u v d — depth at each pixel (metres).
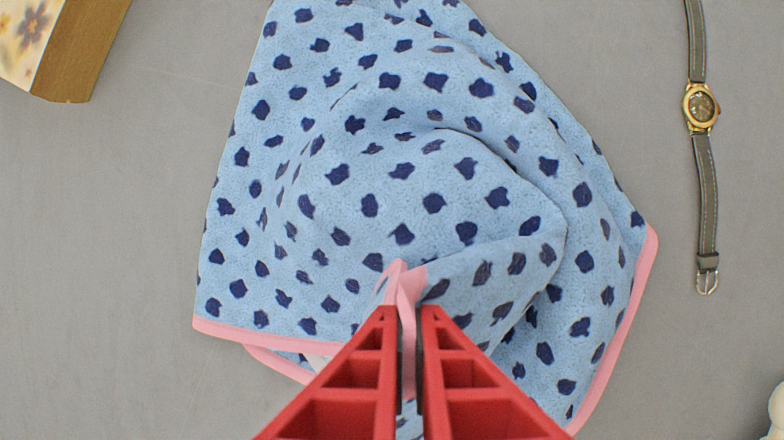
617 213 0.179
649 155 0.185
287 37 0.184
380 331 0.092
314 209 0.167
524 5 0.188
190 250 0.216
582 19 0.185
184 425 0.223
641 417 0.191
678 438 0.188
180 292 0.218
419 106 0.171
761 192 0.177
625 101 0.185
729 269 0.181
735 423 0.183
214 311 0.203
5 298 0.237
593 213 0.156
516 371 0.175
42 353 0.235
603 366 0.190
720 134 0.179
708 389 0.185
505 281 0.124
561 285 0.158
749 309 0.180
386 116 0.176
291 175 0.183
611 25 0.183
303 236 0.176
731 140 0.178
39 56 0.179
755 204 0.178
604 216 0.160
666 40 0.180
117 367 0.227
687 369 0.186
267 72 0.190
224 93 0.209
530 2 0.188
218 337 0.216
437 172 0.163
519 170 0.170
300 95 0.196
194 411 0.221
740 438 0.183
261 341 0.202
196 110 0.212
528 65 0.186
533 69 0.190
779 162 0.175
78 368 0.231
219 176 0.200
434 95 0.166
